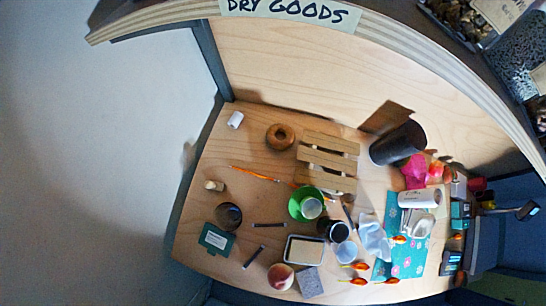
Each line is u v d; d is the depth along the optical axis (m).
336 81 0.361
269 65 0.376
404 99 0.317
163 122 0.343
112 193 0.214
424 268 0.329
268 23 0.257
